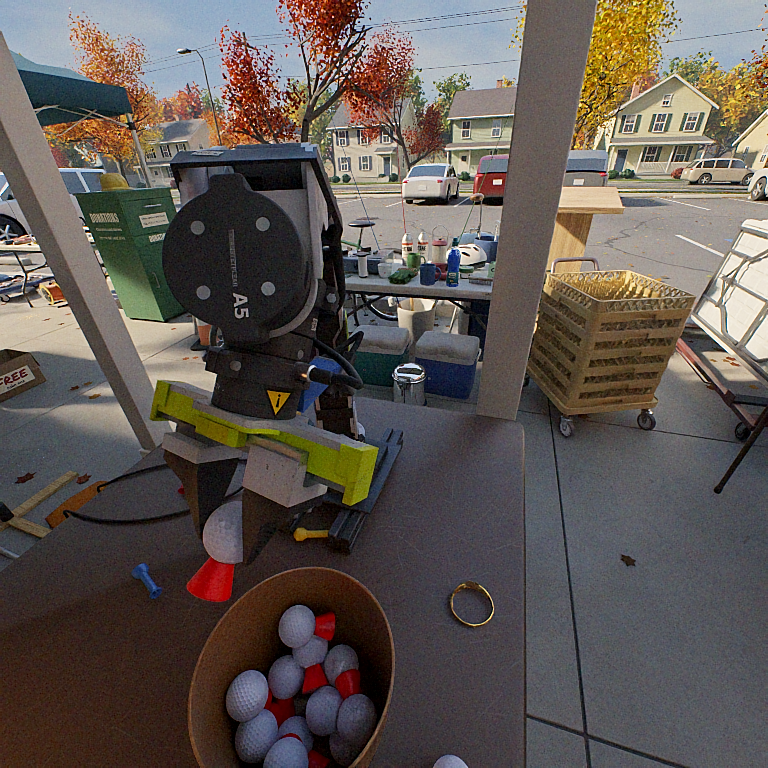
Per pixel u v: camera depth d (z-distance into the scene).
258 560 0.593
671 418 2.017
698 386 2.295
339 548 0.599
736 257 2.444
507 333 0.863
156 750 0.393
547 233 0.727
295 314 0.191
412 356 2.777
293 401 0.235
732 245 2.471
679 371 2.467
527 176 0.687
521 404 2.181
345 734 0.346
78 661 0.469
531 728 0.915
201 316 0.154
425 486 0.722
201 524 0.251
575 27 0.561
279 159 0.178
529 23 0.575
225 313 0.155
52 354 3.017
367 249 2.204
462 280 1.905
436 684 0.442
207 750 0.295
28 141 1.055
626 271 1.972
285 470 0.205
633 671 1.011
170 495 0.719
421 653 0.471
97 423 2.136
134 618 0.517
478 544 0.607
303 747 0.331
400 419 0.917
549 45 0.582
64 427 2.109
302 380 0.233
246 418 0.209
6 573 0.579
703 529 1.400
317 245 0.186
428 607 0.522
